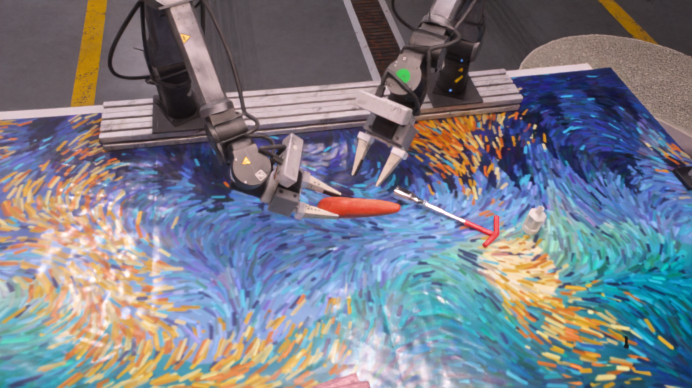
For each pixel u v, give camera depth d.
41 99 2.466
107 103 1.175
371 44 2.919
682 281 1.010
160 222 1.024
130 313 0.898
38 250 0.968
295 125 1.189
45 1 2.976
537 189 1.141
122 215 1.029
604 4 3.337
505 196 1.122
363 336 0.895
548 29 3.124
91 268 0.950
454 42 0.811
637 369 0.890
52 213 1.023
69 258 0.961
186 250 0.986
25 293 0.912
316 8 3.129
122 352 0.854
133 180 1.088
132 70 2.646
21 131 1.158
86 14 2.926
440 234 1.046
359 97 0.819
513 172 1.170
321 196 1.091
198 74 0.812
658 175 1.190
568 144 1.239
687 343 0.928
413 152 1.193
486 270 0.997
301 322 0.905
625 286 0.994
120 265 0.957
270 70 2.721
